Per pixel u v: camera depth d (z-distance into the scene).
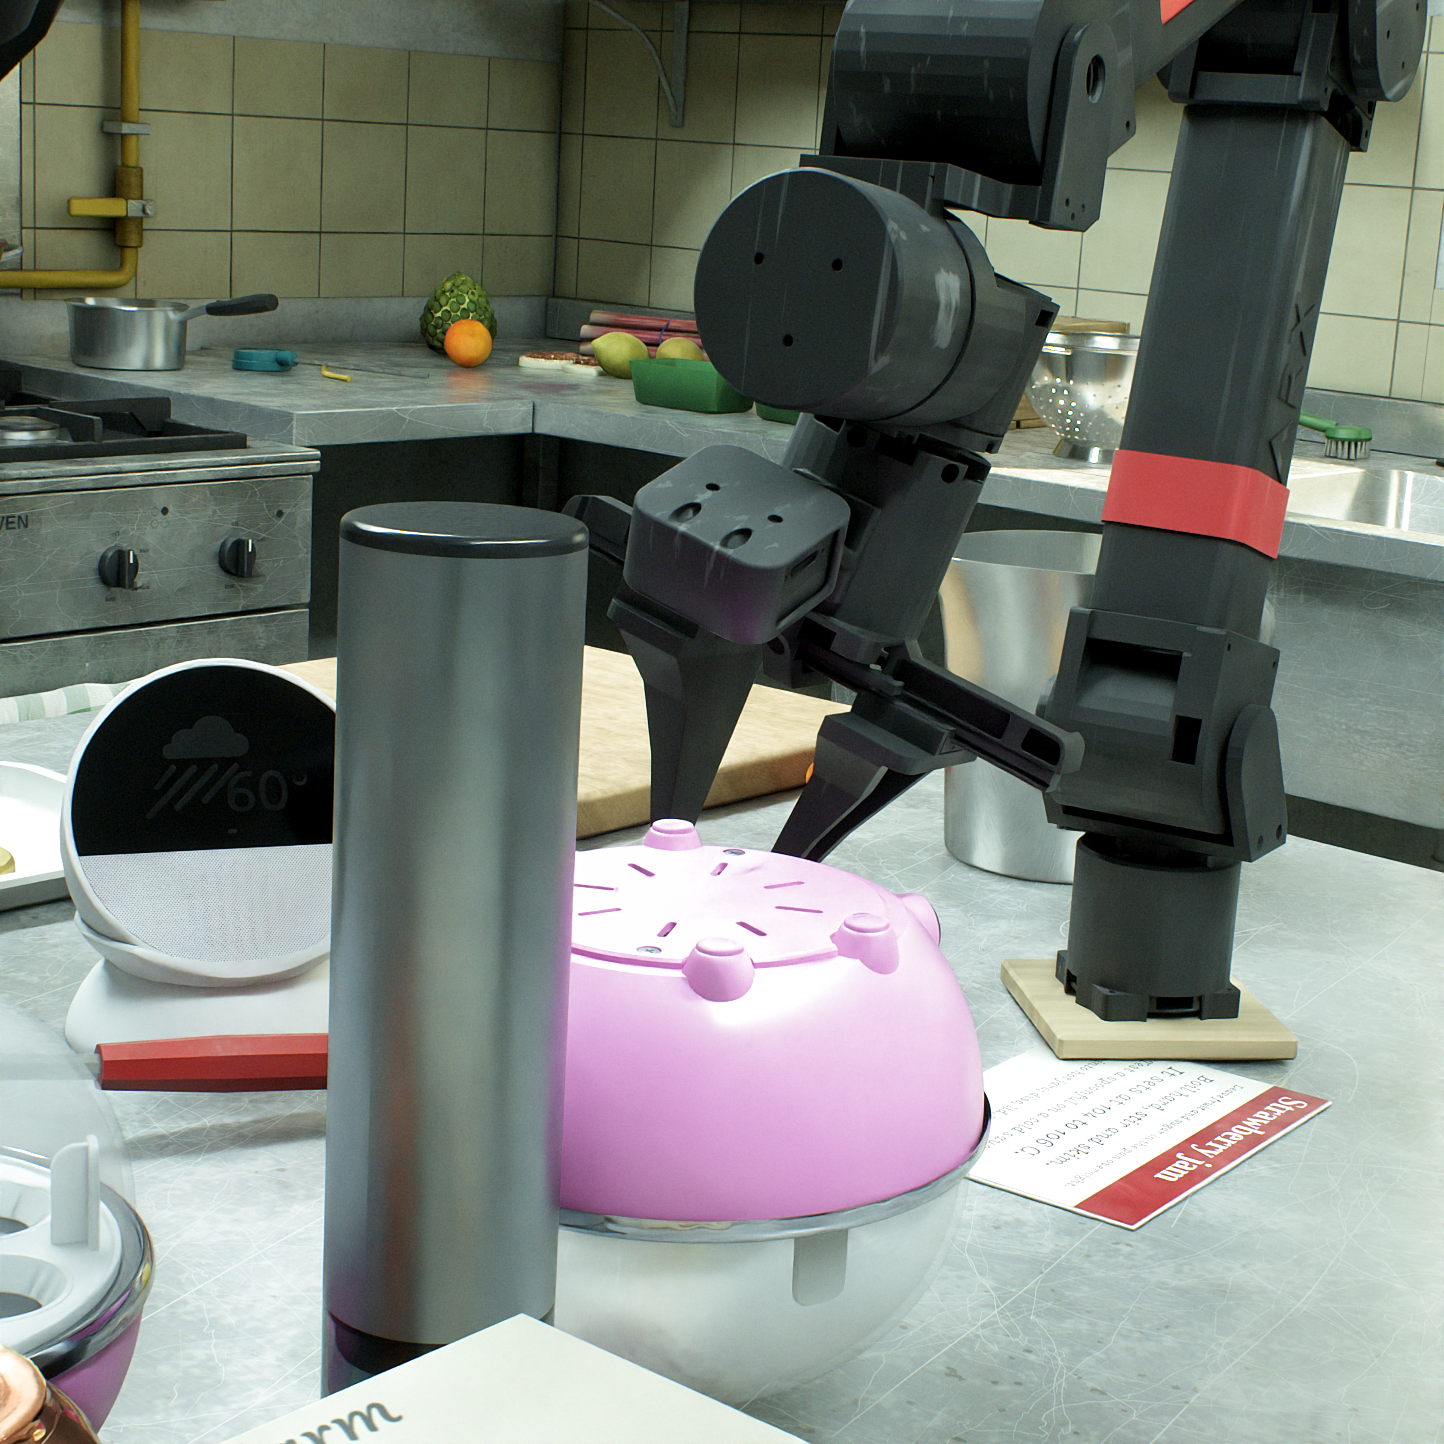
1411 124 2.988
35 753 1.292
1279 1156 0.865
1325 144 0.926
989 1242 0.784
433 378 3.233
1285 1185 0.841
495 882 0.523
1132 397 0.937
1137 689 0.922
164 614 2.662
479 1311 0.543
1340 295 3.074
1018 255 3.370
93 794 0.873
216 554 2.697
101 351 3.096
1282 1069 0.949
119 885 0.869
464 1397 0.450
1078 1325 0.732
